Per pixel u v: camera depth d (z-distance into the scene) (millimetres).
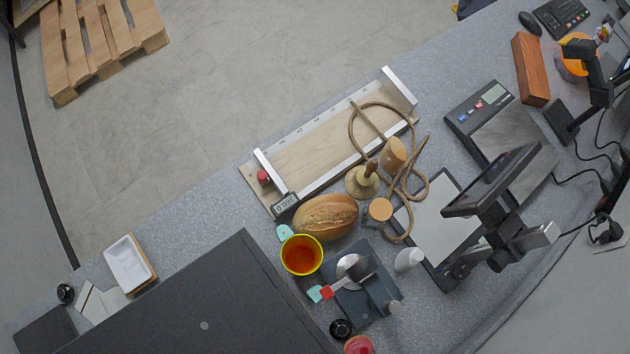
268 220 858
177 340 455
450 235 850
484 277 840
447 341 786
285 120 1921
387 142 846
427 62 1024
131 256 785
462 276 790
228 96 1947
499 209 642
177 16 2108
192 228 840
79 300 752
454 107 983
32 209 1401
